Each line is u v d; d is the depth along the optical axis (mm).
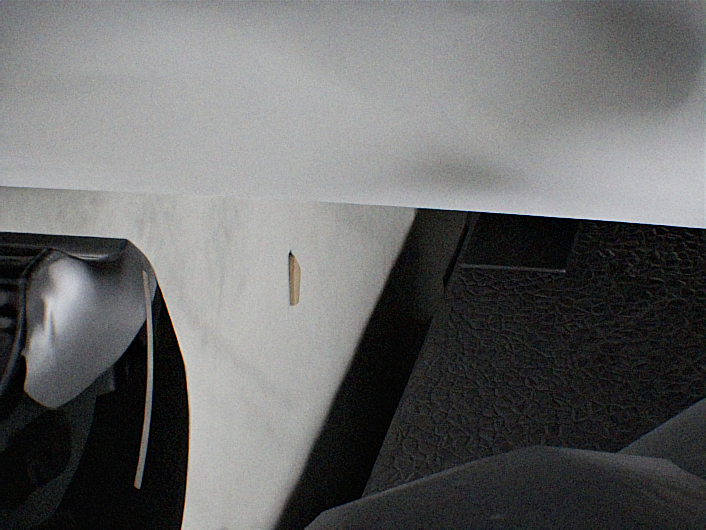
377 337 366
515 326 348
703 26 153
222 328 283
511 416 326
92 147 186
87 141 185
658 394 325
